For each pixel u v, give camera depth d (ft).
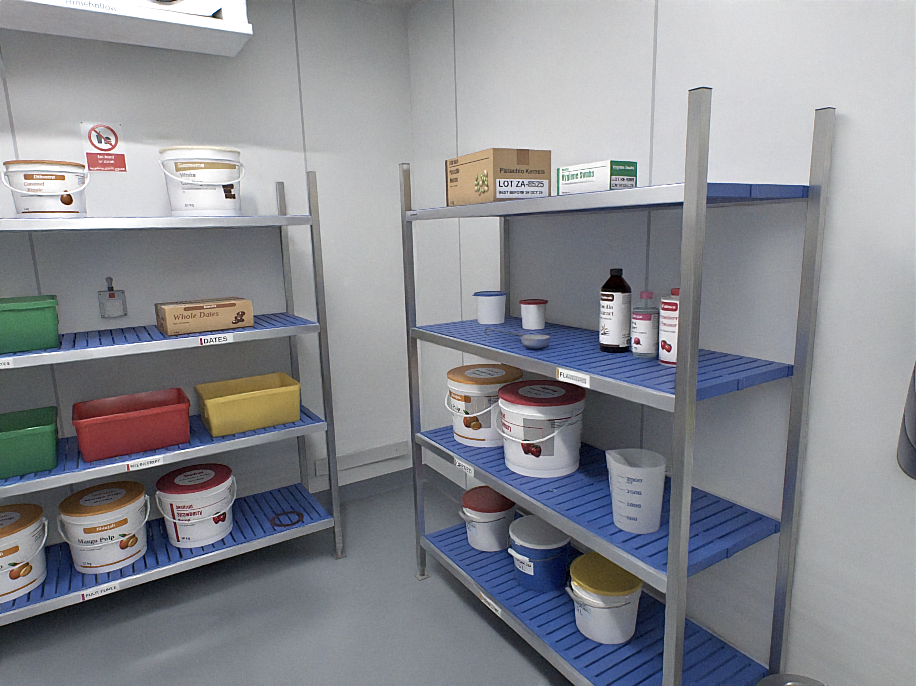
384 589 7.985
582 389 6.546
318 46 9.207
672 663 4.445
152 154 8.226
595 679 5.425
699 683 5.342
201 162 7.243
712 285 5.644
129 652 6.916
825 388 4.873
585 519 5.343
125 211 8.154
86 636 7.221
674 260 5.975
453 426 7.497
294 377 9.609
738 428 5.598
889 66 4.222
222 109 8.613
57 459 7.127
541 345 5.755
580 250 7.101
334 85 9.428
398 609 7.551
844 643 5.003
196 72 8.366
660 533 5.062
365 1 9.456
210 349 9.014
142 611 7.673
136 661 6.764
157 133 8.220
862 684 4.920
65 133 7.670
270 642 7.010
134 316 8.401
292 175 9.284
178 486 7.917
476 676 6.376
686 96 5.630
